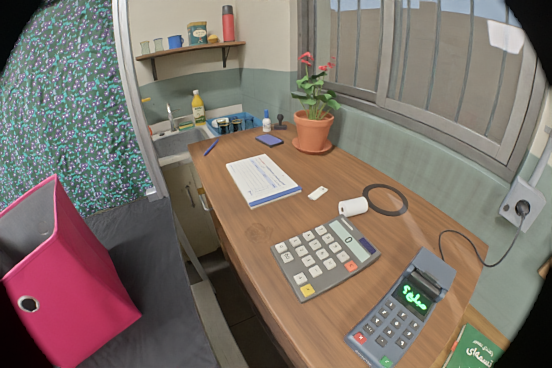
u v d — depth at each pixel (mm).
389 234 374
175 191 955
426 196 457
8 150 270
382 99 542
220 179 562
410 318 197
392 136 511
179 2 854
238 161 623
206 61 1163
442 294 202
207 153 702
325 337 222
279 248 346
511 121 222
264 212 449
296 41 763
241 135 831
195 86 1215
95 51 350
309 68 818
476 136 318
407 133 464
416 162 463
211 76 1235
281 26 752
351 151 678
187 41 1027
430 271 236
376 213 429
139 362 221
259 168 585
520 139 208
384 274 298
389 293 239
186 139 1225
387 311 213
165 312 328
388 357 159
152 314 318
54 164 406
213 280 1219
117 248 455
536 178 162
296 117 627
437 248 323
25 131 301
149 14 806
